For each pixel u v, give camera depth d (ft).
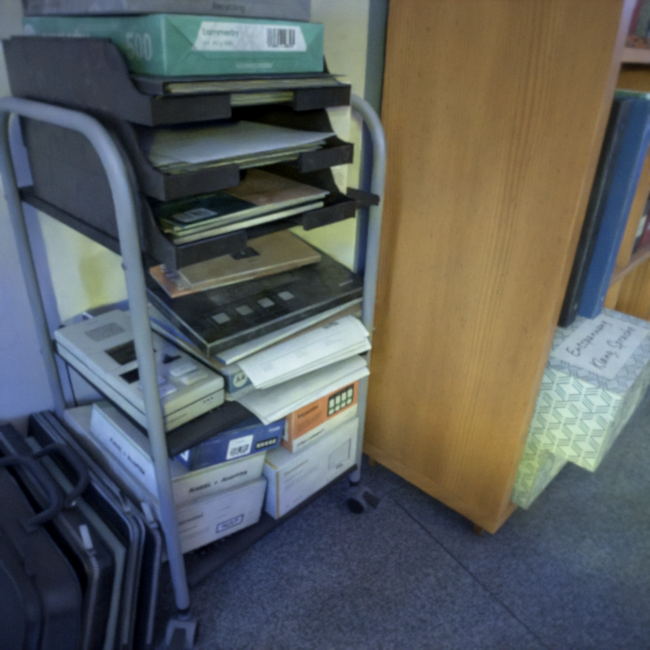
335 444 3.113
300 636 2.781
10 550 2.119
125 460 2.669
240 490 2.732
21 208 2.515
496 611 2.934
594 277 2.650
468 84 2.439
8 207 2.491
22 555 2.114
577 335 3.101
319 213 2.085
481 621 2.881
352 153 2.142
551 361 2.843
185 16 1.576
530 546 3.326
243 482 2.777
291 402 2.515
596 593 3.038
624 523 3.497
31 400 3.117
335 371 2.742
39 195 2.359
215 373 2.433
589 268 2.653
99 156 1.841
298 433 2.863
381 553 3.257
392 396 3.437
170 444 2.231
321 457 3.055
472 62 2.391
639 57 2.270
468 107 2.475
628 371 2.780
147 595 2.490
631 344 3.030
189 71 1.645
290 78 1.870
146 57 1.633
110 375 2.390
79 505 2.556
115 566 2.247
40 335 2.806
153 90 1.541
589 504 3.640
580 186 2.246
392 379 3.389
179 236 1.818
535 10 2.137
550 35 2.131
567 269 2.465
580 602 2.987
